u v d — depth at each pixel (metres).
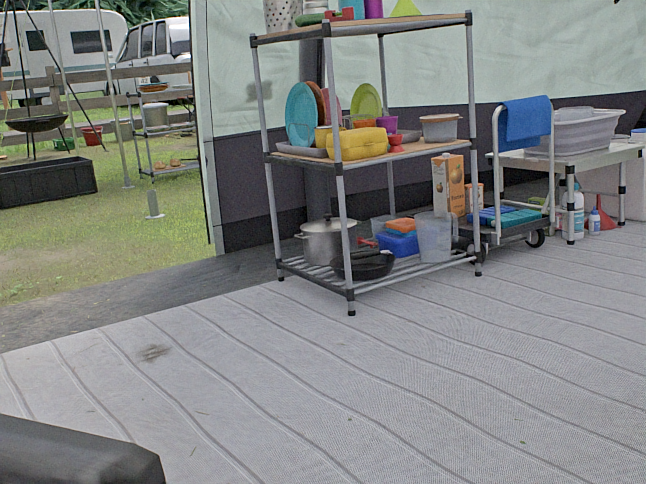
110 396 1.584
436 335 1.743
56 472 0.266
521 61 3.011
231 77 2.531
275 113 2.685
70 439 0.287
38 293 2.422
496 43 2.915
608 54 3.185
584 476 1.132
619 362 1.508
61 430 0.295
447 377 1.517
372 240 2.463
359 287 2.161
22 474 0.273
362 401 1.447
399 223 2.239
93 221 3.593
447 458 1.219
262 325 1.925
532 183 3.464
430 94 2.935
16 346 1.953
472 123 2.032
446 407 1.391
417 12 1.936
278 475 1.218
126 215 3.666
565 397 1.385
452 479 1.158
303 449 1.291
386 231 2.263
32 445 0.285
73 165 4.372
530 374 1.494
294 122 2.188
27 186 4.265
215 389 1.565
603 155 2.354
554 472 1.150
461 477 1.161
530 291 1.984
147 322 2.038
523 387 1.441
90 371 1.732
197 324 1.982
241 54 2.518
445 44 2.837
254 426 1.391
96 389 1.627
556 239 2.466
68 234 3.326
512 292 1.990
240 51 2.511
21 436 0.293
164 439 1.375
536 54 3.020
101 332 1.994
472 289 2.047
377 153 1.909
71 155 6.913
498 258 2.314
